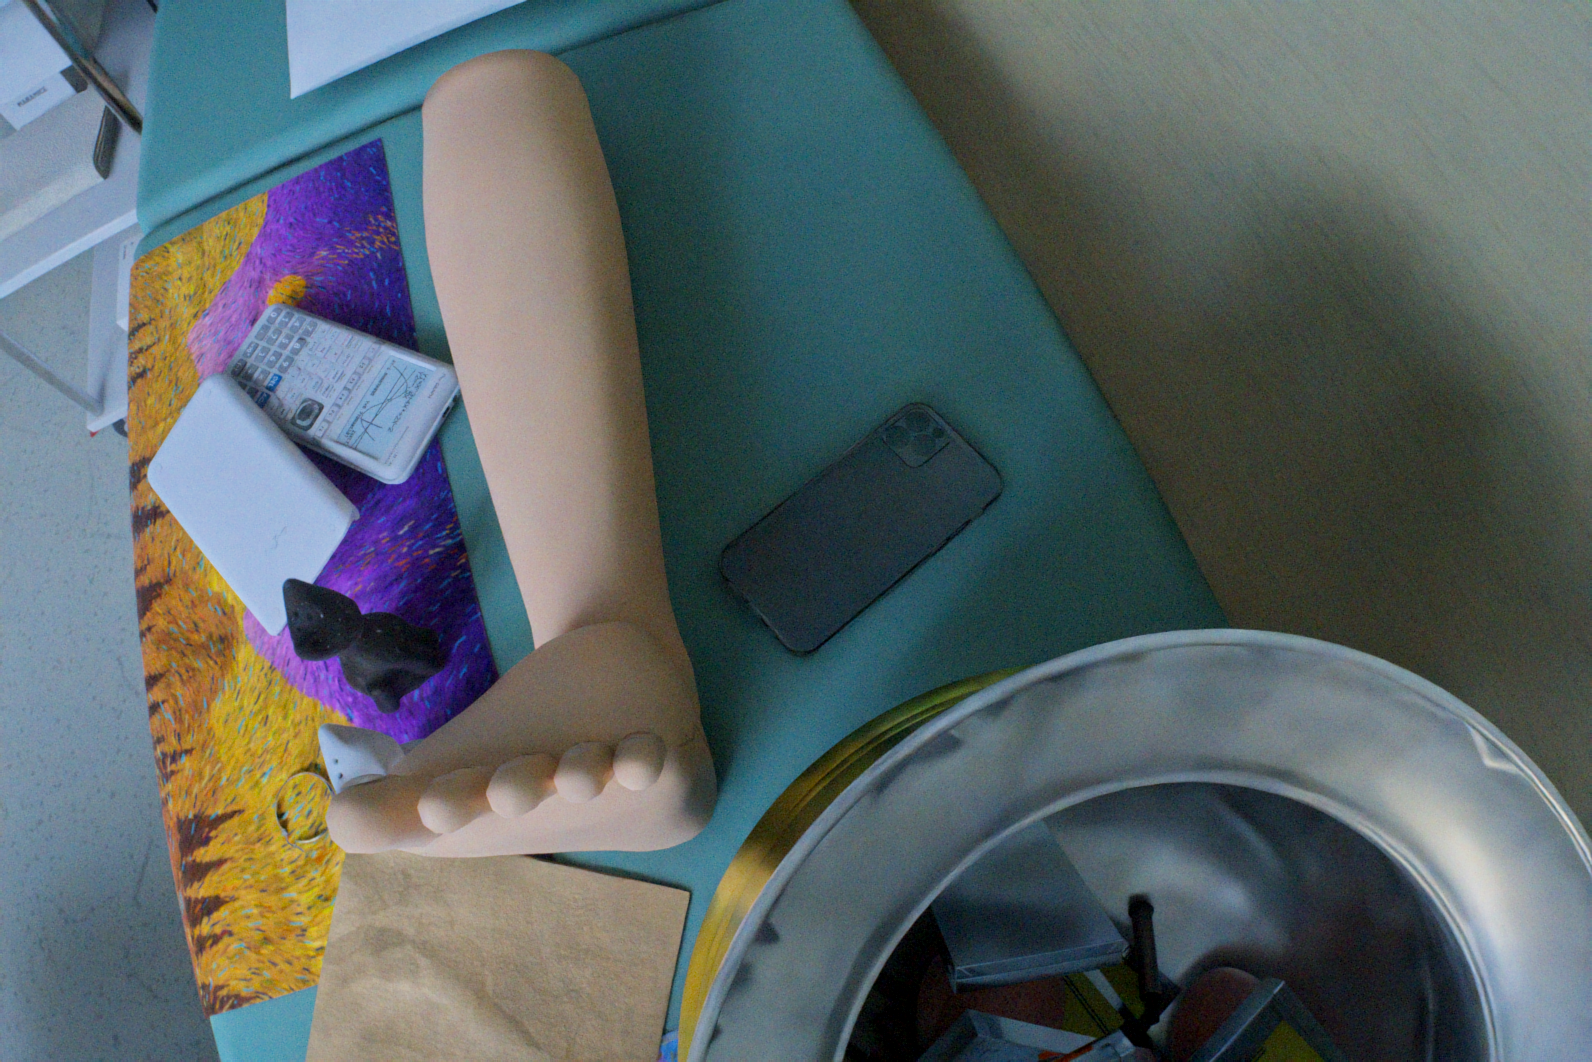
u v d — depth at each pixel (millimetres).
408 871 439
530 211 444
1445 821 209
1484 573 444
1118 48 590
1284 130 470
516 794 209
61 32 720
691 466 513
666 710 254
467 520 509
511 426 420
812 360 533
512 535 416
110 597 1269
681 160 595
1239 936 388
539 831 237
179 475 509
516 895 431
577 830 249
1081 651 211
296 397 524
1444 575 478
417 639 461
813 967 203
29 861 1121
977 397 519
